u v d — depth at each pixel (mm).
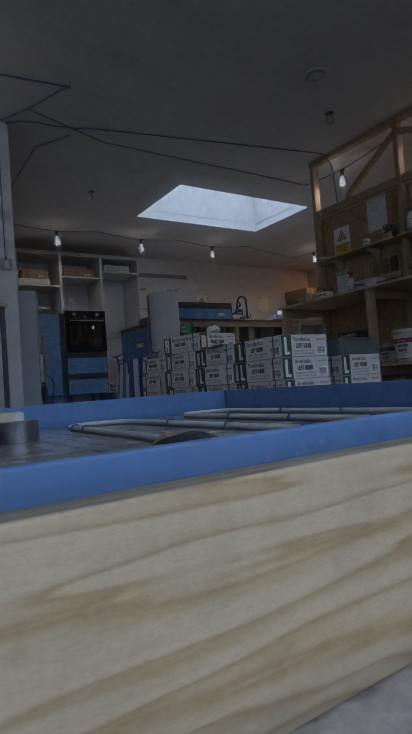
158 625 196
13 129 4199
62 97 3799
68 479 203
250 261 9399
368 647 256
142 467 221
